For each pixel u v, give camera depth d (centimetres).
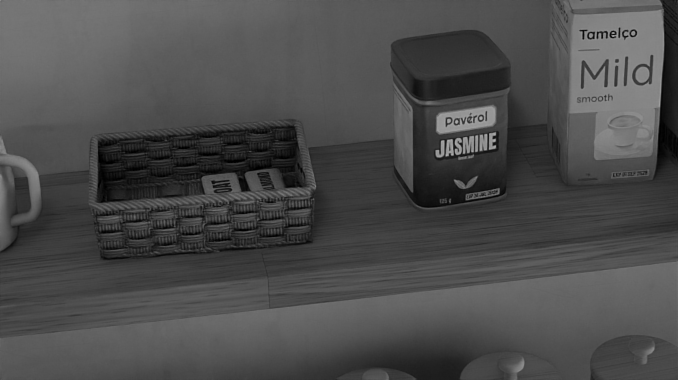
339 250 131.5
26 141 141.8
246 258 130.8
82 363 152.9
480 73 131.4
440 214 135.9
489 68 131.9
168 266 130.1
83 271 129.7
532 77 147.0
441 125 132.8
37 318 126.7
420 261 130.0
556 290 157.8
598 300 159.1
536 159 143.5
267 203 130.0
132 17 138.3
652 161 138.8
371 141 147.0
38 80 139.5
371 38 142.8
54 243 133.4
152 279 128.5
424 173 134.7
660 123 143.3
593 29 132.7
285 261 130.3
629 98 135.8
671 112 140.6
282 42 141.6
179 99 142.4
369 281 130.0
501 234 133.0
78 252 132.2
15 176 143.2
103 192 138.8
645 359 150.1
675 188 138.6
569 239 132.1
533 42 145.5
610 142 137.5
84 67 139.6
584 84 134.8
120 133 138.4
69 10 137.1
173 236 130.6
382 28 142.5
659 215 134.9
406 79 132.8
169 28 139.3
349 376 150.0
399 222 135.0
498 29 144.4
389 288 130.6
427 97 131.3
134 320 128.2
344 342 156.5
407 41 136.8
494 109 133.4
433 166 134.3
